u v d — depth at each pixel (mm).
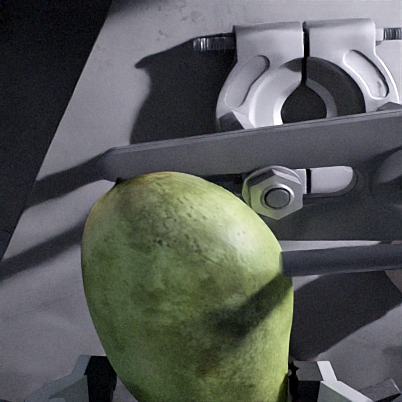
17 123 1288
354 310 539
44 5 1179
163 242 171
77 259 511
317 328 547
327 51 408
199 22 425
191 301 173
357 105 435
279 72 424
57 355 557
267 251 187
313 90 448
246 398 194
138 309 175
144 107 452
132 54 434
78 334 546
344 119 223
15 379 570
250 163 223
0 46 1214
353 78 417
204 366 182
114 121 457
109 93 447
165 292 172
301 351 559
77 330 544
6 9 1180
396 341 556
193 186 183
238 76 416
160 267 171
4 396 580
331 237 238
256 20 424
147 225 172
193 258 172
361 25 402
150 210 174
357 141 220
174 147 220
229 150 221
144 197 176
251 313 182
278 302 191
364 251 149
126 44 431
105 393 206
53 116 1283
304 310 538
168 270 172
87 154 468
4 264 512
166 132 461
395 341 556
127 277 174
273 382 200
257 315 184
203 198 181
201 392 187
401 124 217
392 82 418
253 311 183
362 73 416
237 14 422
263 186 213
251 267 181
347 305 536
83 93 447
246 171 225
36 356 557
